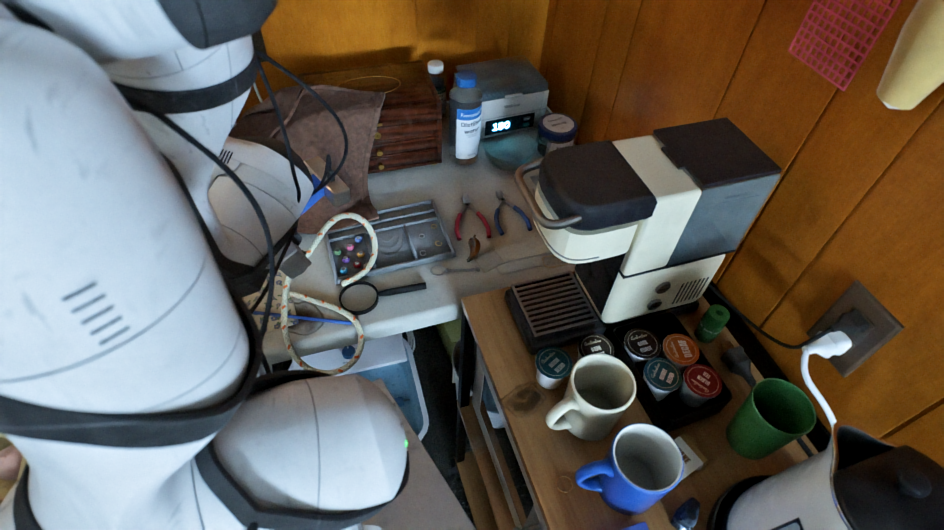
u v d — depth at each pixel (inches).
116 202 7.36
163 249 8.20
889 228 22.50
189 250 8.85
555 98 50.68
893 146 21.61
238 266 20.88
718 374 28.15
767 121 27.46
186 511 11.97
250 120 39.55
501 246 39.17
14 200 6.38
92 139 7.02
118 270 7.55
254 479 12.43
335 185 28.97
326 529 12.98
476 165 45.13
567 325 29.83
